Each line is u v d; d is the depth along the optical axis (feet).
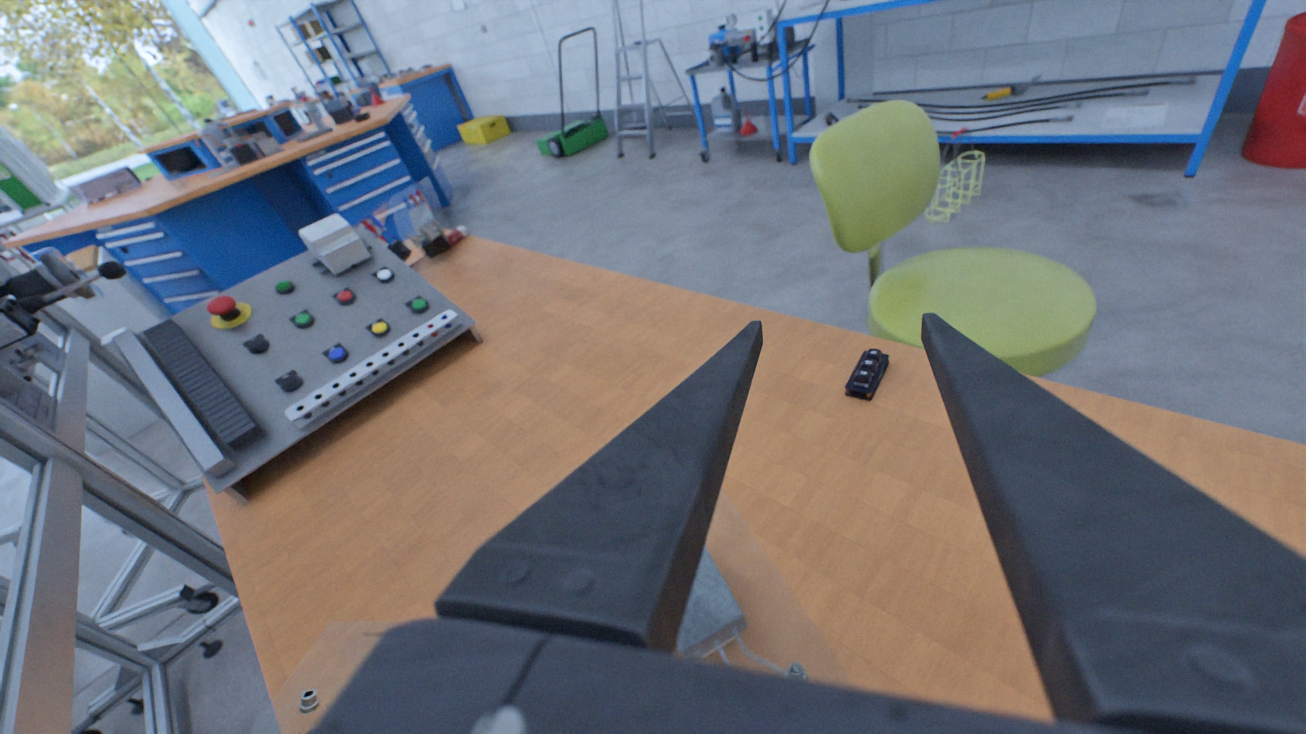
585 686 0.196
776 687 0.185
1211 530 0.241
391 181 11.884
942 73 10.345
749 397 2.059
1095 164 7.895
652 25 14.192
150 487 7.332
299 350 2.677
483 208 14.168
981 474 0.333
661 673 0.196
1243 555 0.227
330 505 2.171
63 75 106.447
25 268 25.749
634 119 15.945
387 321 2.829
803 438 1.828
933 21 9.920
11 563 6.730
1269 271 5.327
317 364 2.631
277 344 2.692
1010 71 9.606
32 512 1.819
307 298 2.896
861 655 1.257
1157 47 8.188
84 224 9.591
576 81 17.585
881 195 3.352
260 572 1.968
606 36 15.508
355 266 3.045
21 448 2.066
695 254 8.839
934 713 0.170
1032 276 3.270
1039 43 9.095
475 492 2.020
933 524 1.468
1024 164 8.458
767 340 2.318
